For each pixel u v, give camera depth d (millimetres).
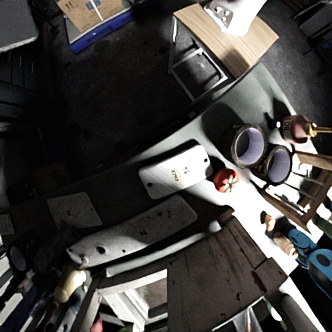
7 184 434
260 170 171
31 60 810
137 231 165
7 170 489
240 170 209
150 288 108
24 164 645
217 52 388
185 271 94
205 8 452
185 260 113
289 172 149
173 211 181
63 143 850
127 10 1254
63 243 130
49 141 817
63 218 179
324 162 119
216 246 115
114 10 1184
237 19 349
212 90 543
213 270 80
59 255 126
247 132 234
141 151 247
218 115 258
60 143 842
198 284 70
